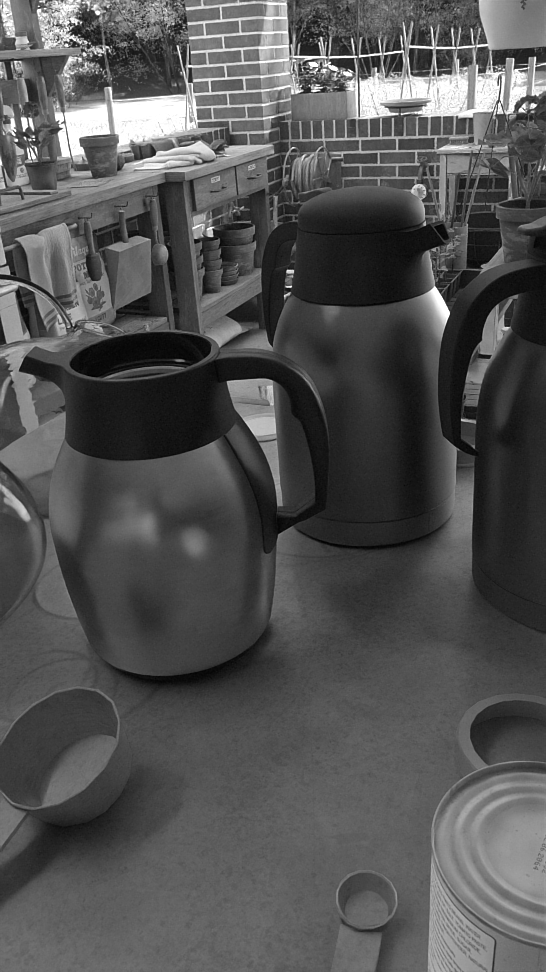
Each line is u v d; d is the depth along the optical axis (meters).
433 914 0.293
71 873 0.401
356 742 0.465
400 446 0.602
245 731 0.478
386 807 0.424
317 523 0.646
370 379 0.578
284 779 0.444
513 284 0.466
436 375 0.594
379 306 0.573
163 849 0.410
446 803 0.302
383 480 0.612
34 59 3.116
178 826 0.422
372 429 0.593
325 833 0.412
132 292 3.092
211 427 0.466
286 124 4.803
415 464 0.613
